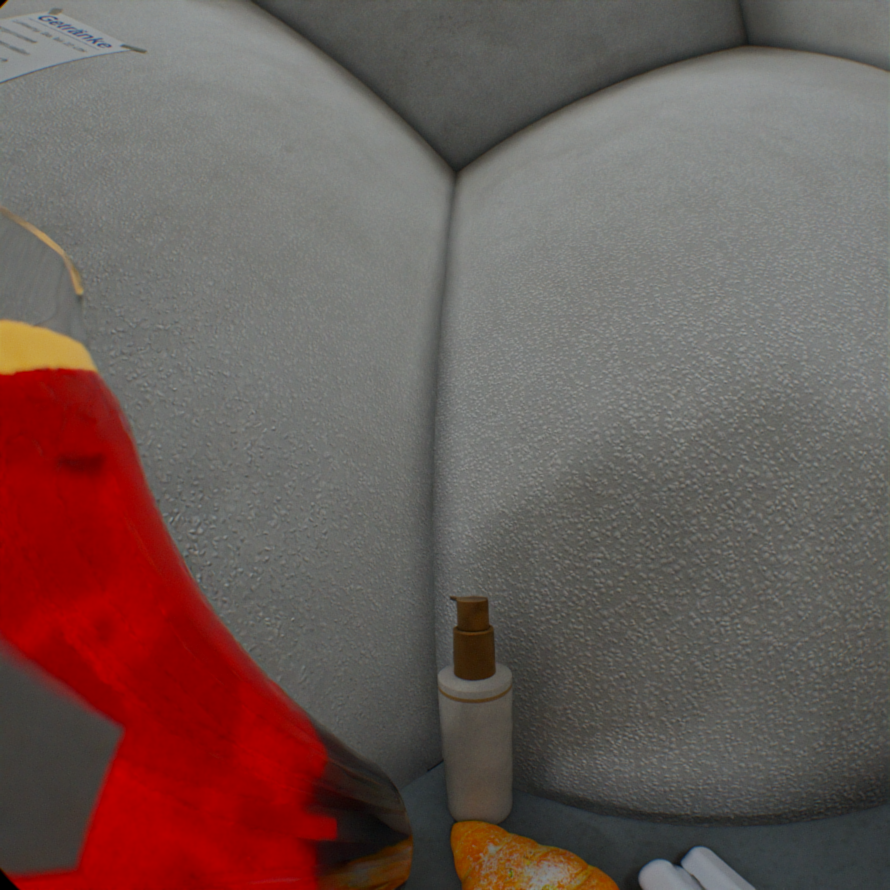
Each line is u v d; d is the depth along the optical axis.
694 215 0.194
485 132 0.651
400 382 0.317
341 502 0.219
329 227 0.262
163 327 0.111
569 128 0.430
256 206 0.176
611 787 0.094
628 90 0.342
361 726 0.146
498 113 0.575
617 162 0.289
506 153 0.590
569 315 0.270
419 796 0.105
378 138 0.406
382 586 0.225
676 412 0.180
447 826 0.076
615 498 0.193
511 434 0.273
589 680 0.152
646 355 0.206
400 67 0.382
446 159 0.756
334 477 0.220
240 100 0.123
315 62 0.237
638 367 0.209
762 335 0.140
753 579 0.111
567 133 0.424
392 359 0.314
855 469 0.077
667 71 0.264
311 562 0.180
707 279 0.179
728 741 0.069
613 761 0.107
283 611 0.147
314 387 0.222
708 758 0.070
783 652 0.077
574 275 0.281
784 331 0.127
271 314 0.193
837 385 0.094
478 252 0.432
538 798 0.101
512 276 0.350
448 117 0.587
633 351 0.215
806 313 0.113
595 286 0.258
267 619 0.135
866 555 0.058
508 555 0.234
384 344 0.309
